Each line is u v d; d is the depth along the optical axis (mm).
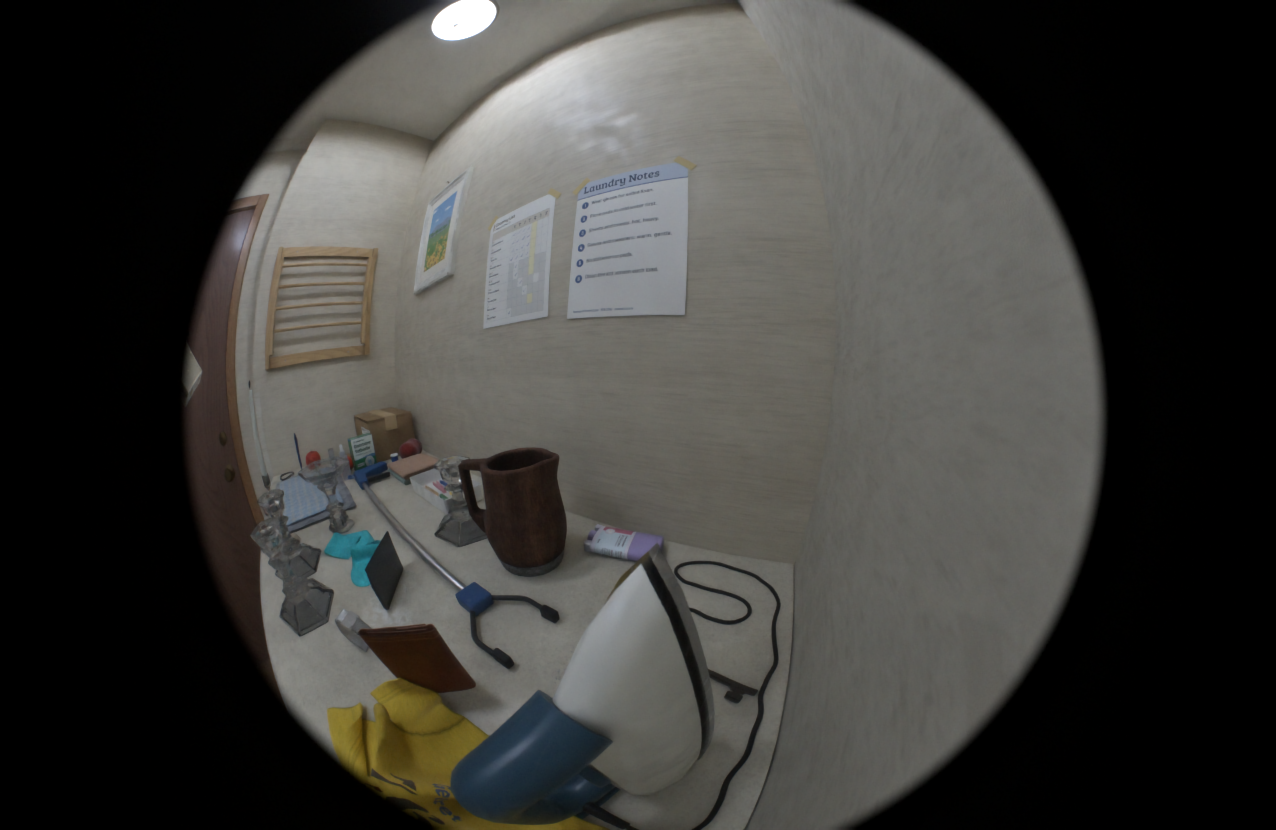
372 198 558
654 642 77
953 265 62
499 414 611
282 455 417
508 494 334
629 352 449
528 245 498
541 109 423
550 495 373
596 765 56
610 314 449
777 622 279
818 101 144
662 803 66
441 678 144
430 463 678
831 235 283
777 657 221
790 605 304
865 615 114
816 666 148
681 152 343
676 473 453
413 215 744
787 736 110
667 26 223
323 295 521
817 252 305
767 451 387
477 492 563
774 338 357
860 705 62
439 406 744
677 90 303
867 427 195
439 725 96
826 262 303
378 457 688
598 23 242
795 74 157
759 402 381
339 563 249
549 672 212
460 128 572
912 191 74
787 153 277
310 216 318
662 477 465
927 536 81
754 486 403
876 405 178
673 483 458
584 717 58
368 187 511
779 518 394
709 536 448
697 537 458
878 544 133
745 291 360
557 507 384
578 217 441
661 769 66
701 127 315
